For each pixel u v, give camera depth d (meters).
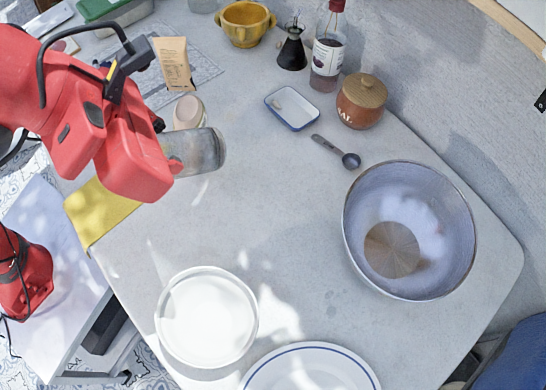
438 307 0.609
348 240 0.635
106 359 1.008
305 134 0.783
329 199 0.712
